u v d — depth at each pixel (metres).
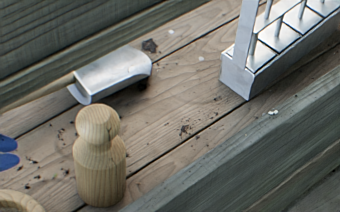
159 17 0.403
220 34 0.949
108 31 0.376
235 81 0.882
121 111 0.840
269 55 0.873
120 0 0.366
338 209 1.580
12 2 0.309
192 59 0.912
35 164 0.773
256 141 0.671
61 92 0.837
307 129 0.763
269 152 0.722
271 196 0.830
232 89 0.897
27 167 0.768
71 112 0.823
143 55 0.893
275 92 0.911
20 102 0.758
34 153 0.780
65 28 0.349
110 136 0.666
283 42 0.892
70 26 0.351
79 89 0.808
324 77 0.737
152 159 0.811
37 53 0.346
